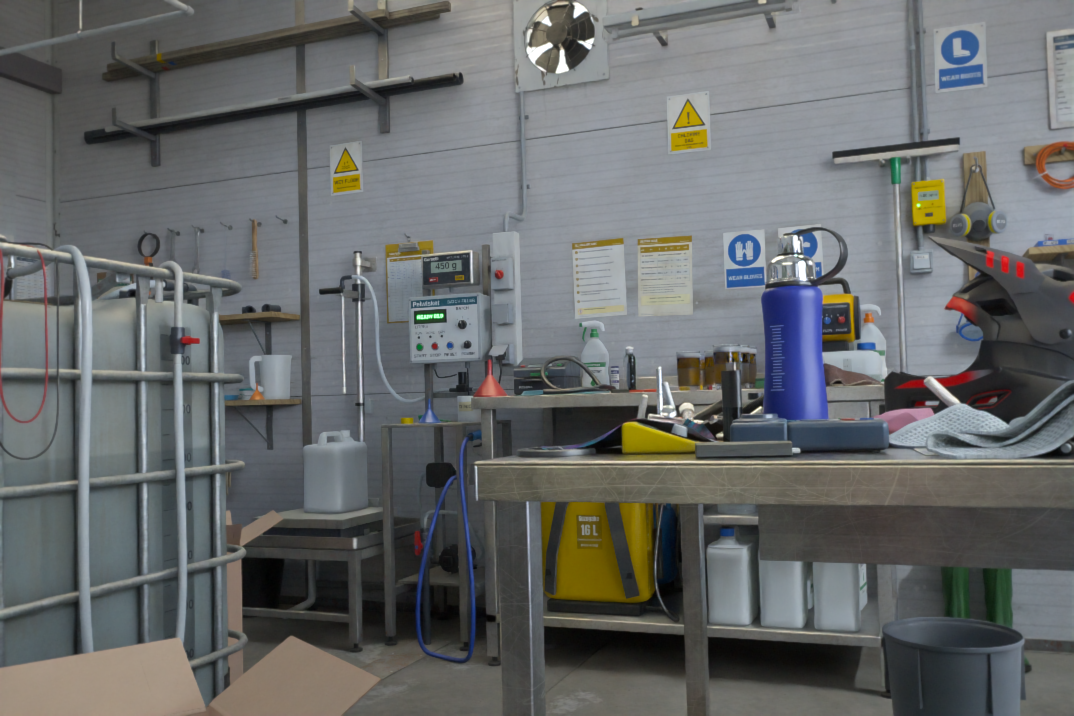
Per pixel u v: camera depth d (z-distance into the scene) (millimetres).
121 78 4586
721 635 2864
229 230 4367
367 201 4105
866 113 3371
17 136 4588
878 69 3360
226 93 4393
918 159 3280
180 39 4499
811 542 1082
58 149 4761
